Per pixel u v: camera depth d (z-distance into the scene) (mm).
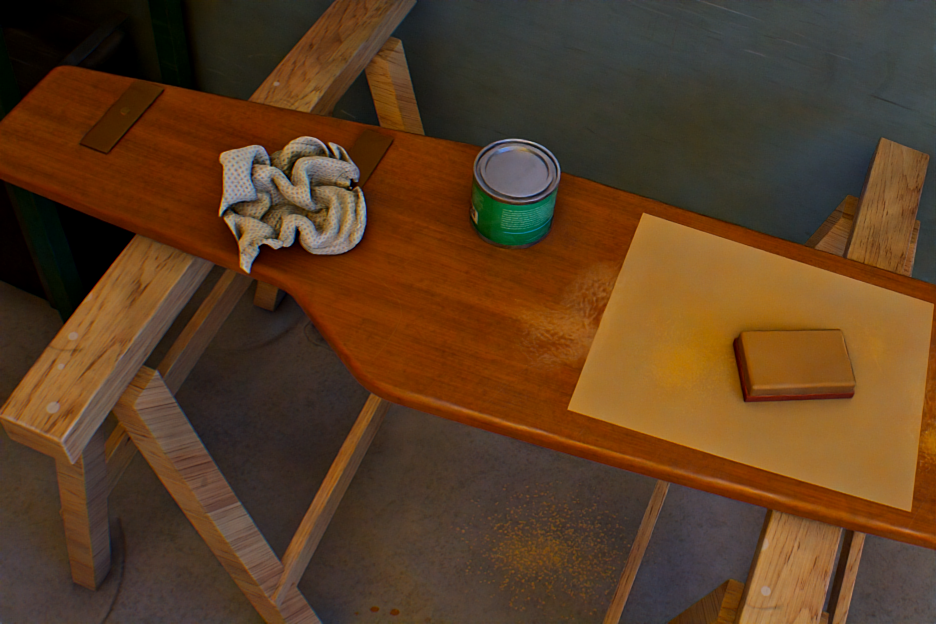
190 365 1447
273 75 1213
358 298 1012
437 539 1605
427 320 1016
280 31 1652
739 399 1048
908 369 1128
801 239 1716
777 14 1438
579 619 1579
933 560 1803
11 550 1393
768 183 1649
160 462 1016
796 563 971
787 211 1681
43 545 1414
